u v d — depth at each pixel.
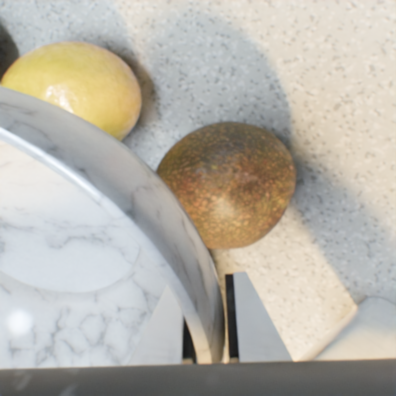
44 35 0.495
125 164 0.149
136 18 0.453
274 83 0.421
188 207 0.384
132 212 0.138
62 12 0.480
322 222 0.436
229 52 0.428
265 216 0.389
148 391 0.086
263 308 0.159
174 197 0.162
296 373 0.089
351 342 0.390
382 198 0.412
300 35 0.403
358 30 0.385
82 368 0.095
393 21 0.375
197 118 0.456
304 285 0.459
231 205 0.377
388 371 0.089
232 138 0.382
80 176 0.135
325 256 0.444
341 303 0.449
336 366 0.091
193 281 0.145
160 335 0.151
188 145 0.388
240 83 0.432
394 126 0.394
